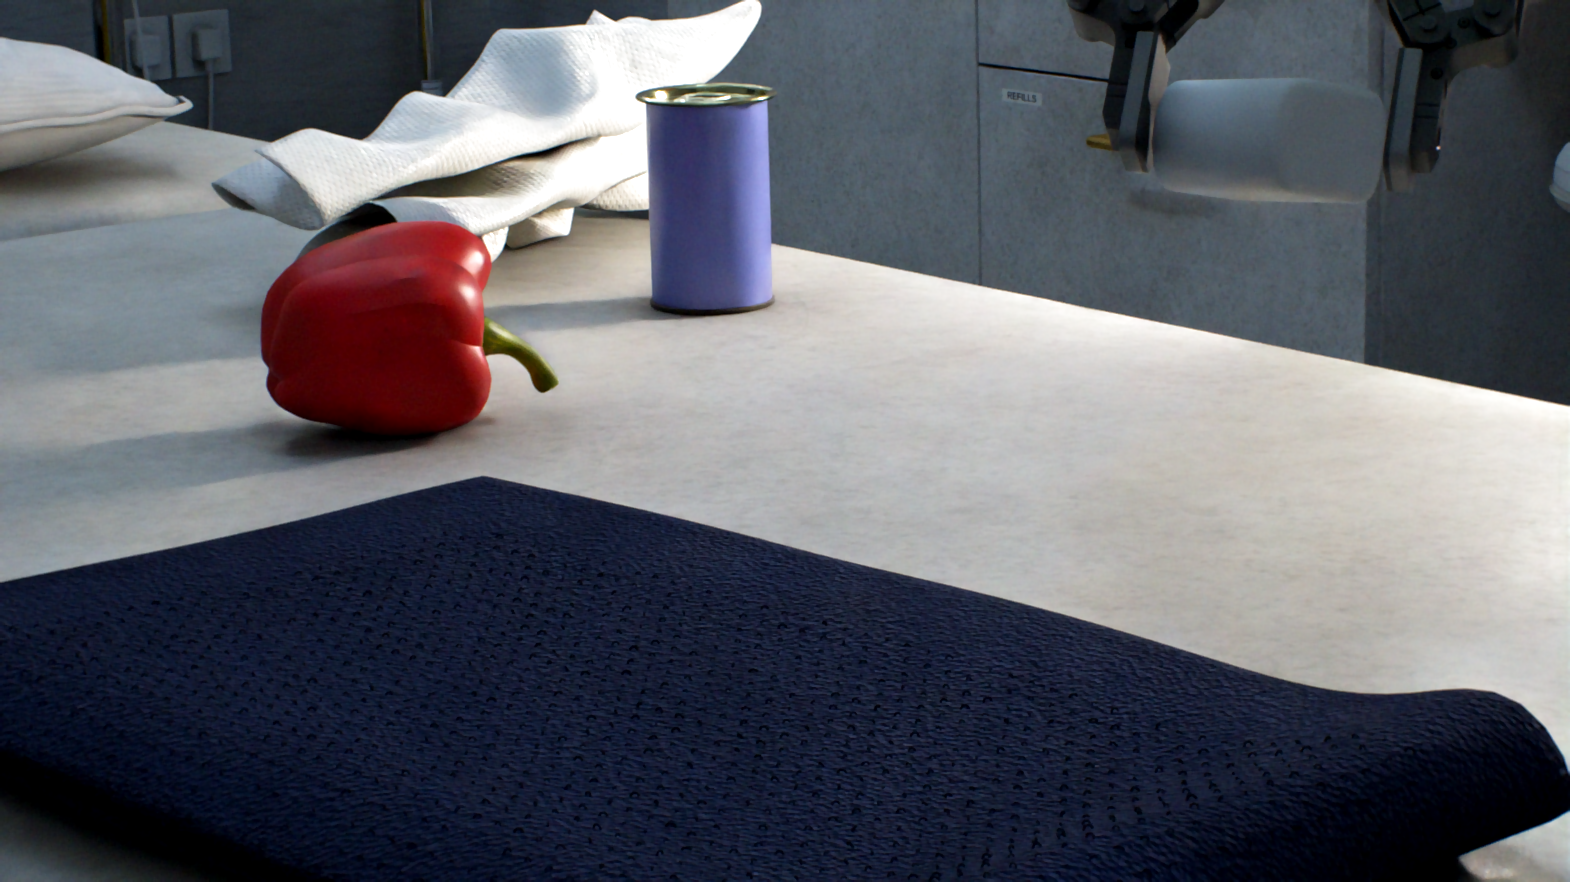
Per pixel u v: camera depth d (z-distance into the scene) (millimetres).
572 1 4531
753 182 1430
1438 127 964
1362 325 2874
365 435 1236
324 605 955
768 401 1274
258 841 785
